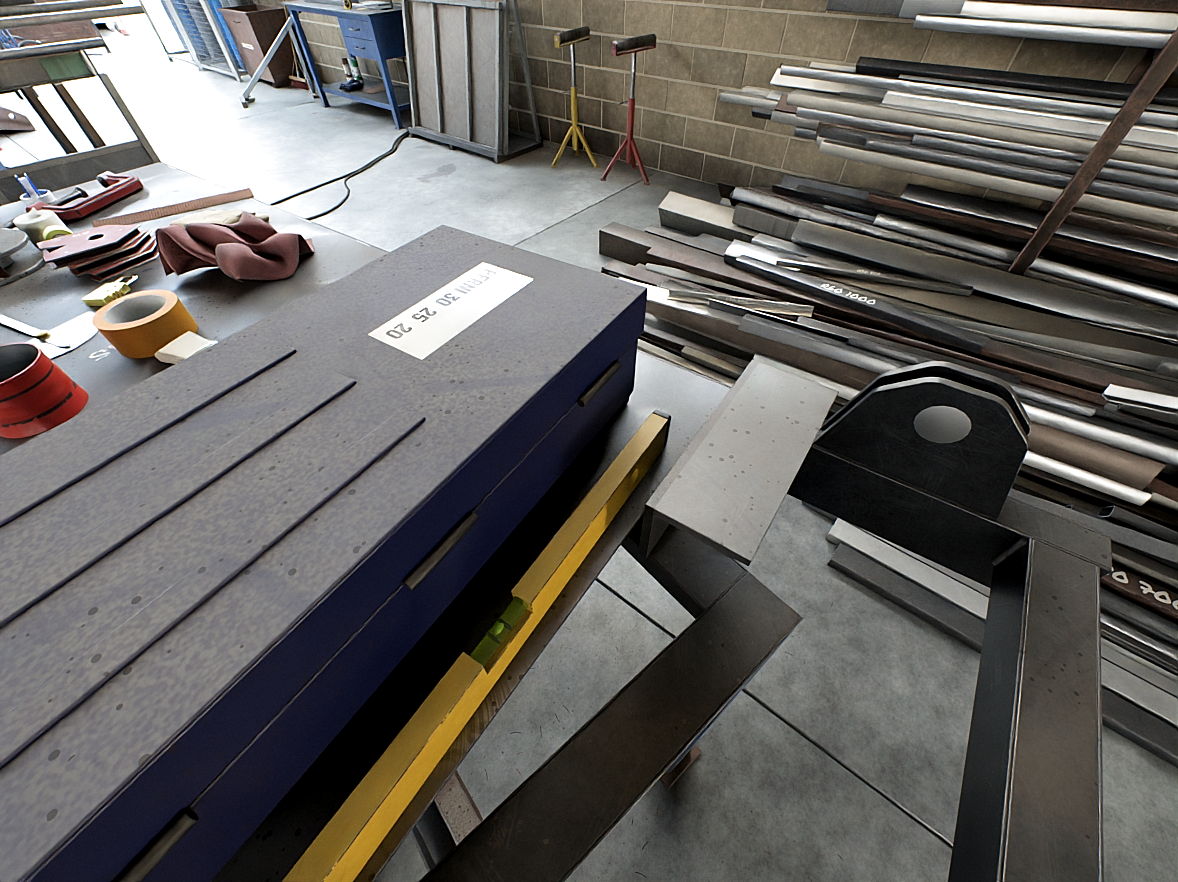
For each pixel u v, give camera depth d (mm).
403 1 3907
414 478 322
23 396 578
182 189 1151
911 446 512
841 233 2315
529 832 419
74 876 208
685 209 2983
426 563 334
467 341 424
